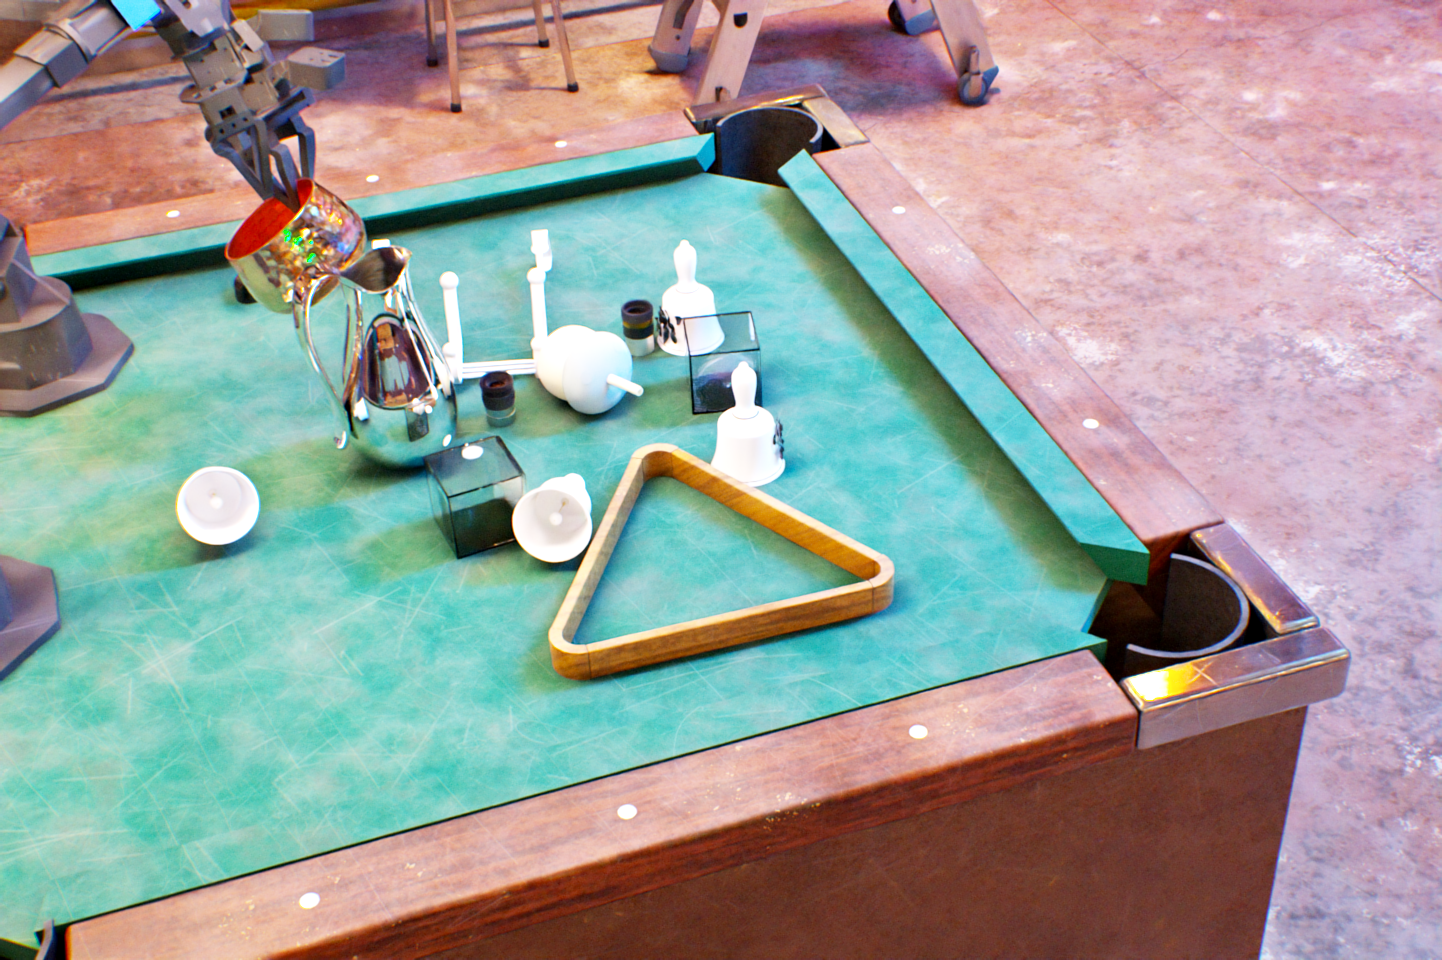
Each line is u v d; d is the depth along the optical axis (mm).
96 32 1626
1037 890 1631
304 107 1958
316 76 1842
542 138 2427
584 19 4821
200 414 2005
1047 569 1723
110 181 4176
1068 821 1590
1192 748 1587
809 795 1448
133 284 2242
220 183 4147
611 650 1618
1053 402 1874
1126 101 4267
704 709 1536
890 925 1593
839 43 4619
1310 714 2628
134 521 1853
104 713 1626
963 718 1509
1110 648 1771
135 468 1927
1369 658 2716
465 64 4622
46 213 4062
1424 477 3062
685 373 2027
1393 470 3081
